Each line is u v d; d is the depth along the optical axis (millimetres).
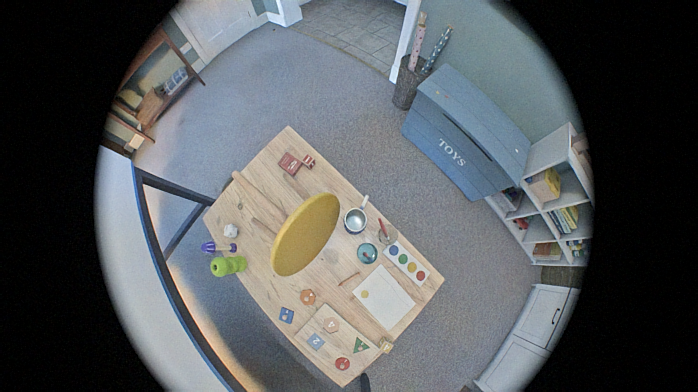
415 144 1223
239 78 1511
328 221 521
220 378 294
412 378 893
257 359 944
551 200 669
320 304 569
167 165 1312
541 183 661
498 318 947
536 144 729
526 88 610
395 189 1192
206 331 979
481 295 1002
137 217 375
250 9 1495
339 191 656
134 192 406
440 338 953
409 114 1045
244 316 1018
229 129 1354
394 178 1209
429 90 826
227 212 649
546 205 696
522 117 744
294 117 1347
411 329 982
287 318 551
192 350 288
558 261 753
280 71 1493
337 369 500
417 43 753
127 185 382
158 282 332
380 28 1656
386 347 493
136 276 271
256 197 427
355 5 1840
